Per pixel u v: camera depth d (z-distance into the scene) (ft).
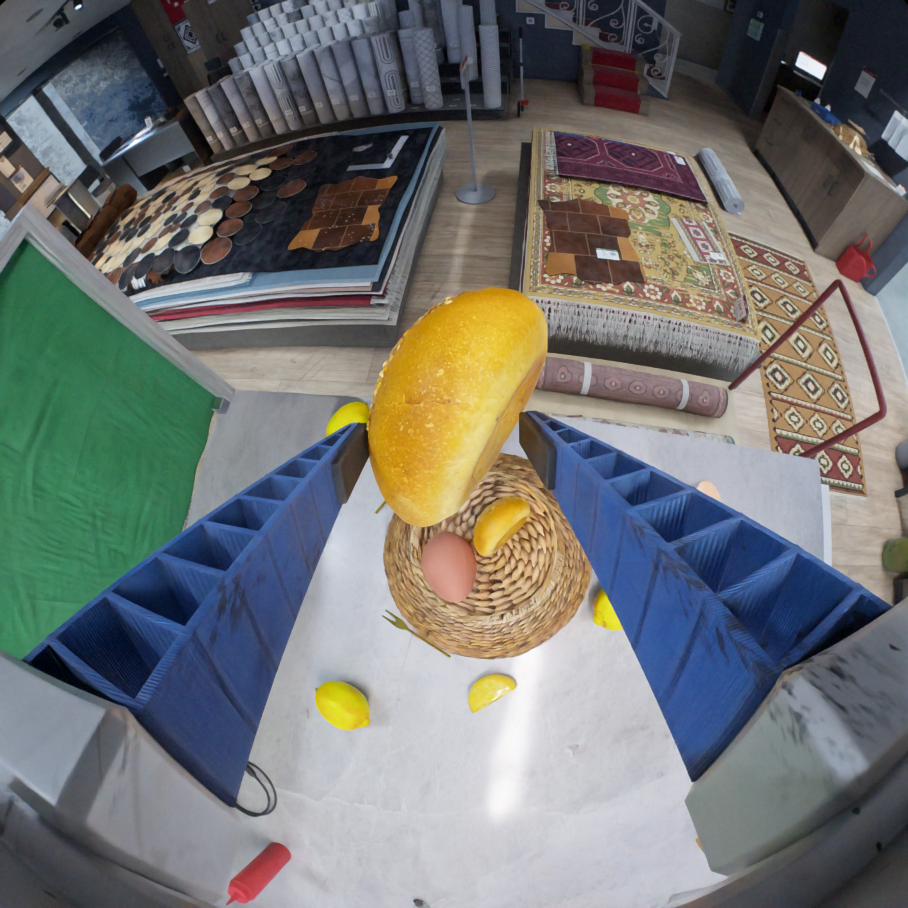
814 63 5.085
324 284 4.607
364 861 1.468
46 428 1.118
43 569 1.101
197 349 6.470
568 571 1.563
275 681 1.862
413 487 0.277
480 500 1.506
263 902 1.311
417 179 5.258
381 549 2.037
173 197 5.624
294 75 6.595
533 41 7.685
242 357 6.232
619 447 2.072
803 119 4.428
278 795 1.634
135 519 1.766
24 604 0.955
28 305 0.882
